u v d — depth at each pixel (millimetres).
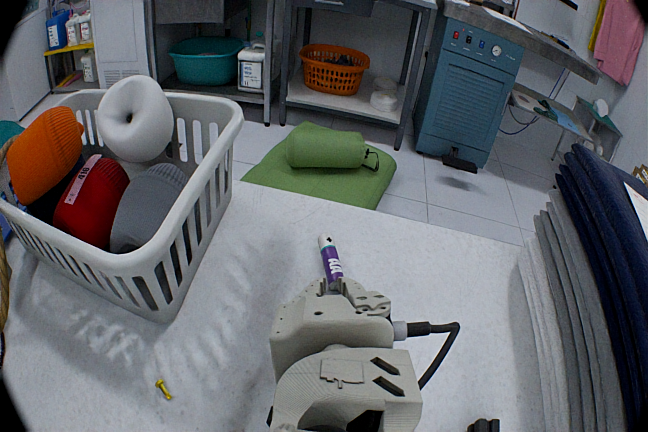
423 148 2017
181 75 1999
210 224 283
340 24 2155
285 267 291
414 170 1944
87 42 2032
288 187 1508
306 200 349
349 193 1534
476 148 1913
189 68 1940
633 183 219
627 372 126
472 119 1806
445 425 209
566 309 218
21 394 148
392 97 1979
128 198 231
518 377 235
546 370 230
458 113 1806
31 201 195
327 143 1515
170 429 182
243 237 307
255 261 291
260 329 249
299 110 2246
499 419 210
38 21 1779
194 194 211
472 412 215
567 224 235
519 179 2073
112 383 192
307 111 2248
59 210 217
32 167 182
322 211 341
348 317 164
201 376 215
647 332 116
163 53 2030
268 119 2034
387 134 2172
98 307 230
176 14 1662
